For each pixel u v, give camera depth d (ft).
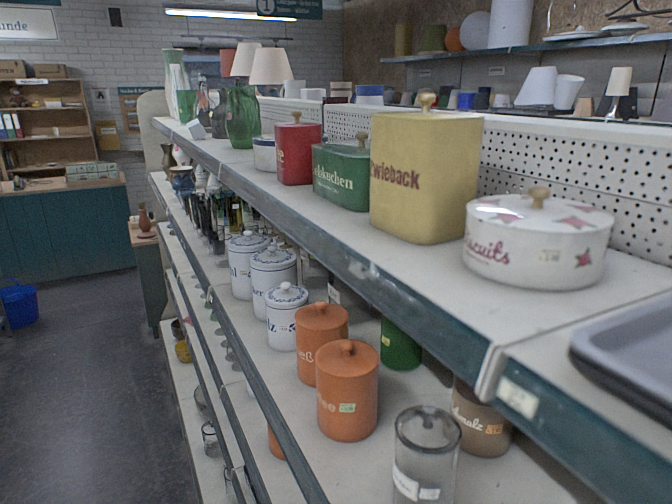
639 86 10.351
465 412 2.255
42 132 18.453
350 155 2.373
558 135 2.025
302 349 2.774
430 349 1.416
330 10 22.134
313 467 2.256
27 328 11.880
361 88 4.686
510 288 1.534
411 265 1.734
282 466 3.693
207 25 19.941
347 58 22.739
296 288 3.287
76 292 13.894
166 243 8.848
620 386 0.940
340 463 2.277
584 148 1.929
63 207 14.118
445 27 14.937
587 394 1.026
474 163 1.913
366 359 2.355
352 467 2.253
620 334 1.115
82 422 8.565
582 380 1.073
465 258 1.713
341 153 2.440
